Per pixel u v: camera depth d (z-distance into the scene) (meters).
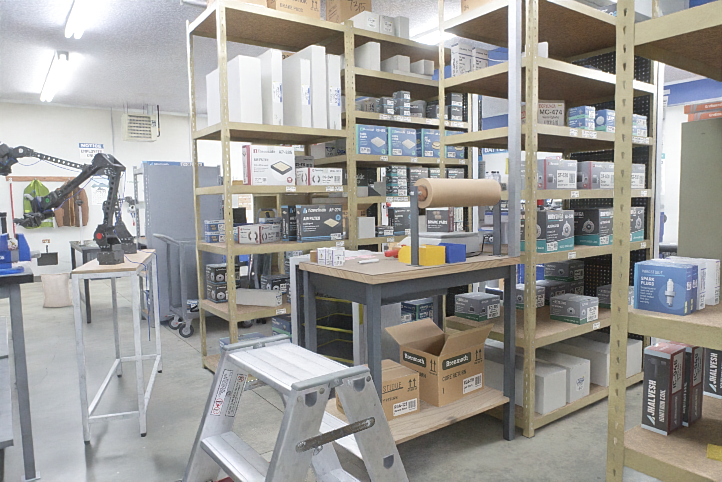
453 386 2.391
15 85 6.645
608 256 3.413
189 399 3.044
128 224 8.580
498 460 2.269
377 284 1.916
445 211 2.551
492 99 8.313
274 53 3.175
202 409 2.893
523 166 2.533
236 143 9.610
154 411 2.874
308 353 1.414
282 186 3.248
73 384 3.326
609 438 1.167
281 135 3.633
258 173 3.162
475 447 2.393
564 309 2.768
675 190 9.093
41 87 6.799
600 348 2.991
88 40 4.904
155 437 2.553
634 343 3.076
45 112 7.785
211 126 3.164
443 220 2.562
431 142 3.999
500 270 2.345
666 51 1.224
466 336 2.360
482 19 2.702
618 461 1.152
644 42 1.051
